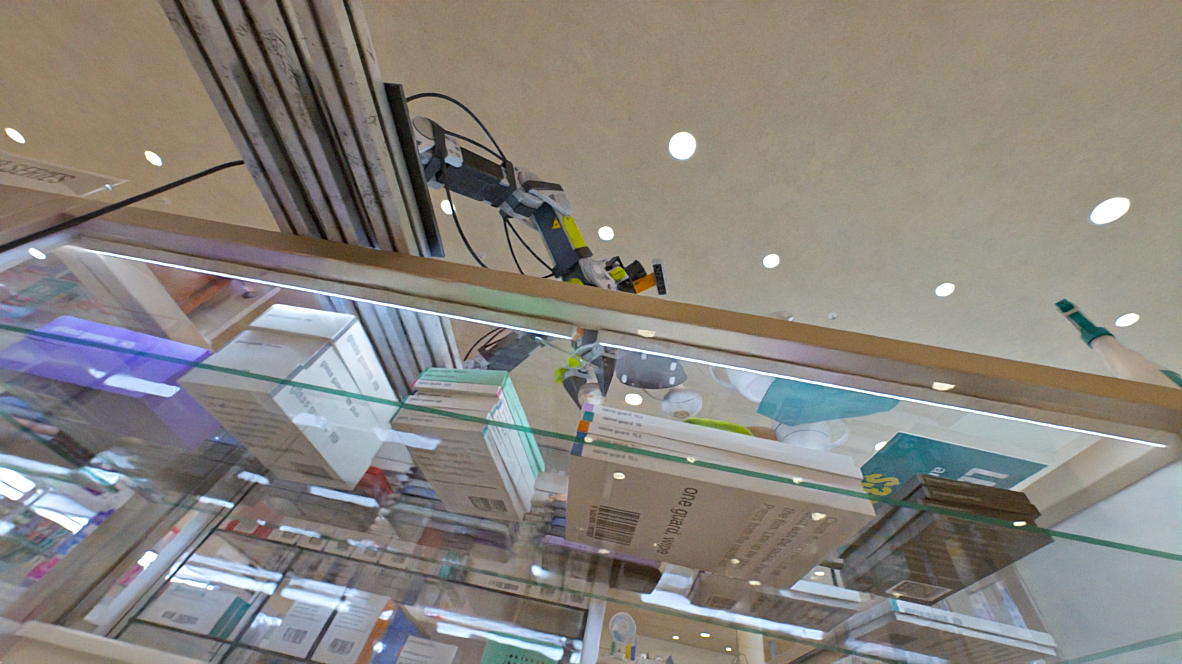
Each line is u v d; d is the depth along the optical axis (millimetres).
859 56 2229
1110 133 2271
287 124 414
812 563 442
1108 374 3267
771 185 2742
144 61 2880
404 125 436
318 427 455
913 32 2130
